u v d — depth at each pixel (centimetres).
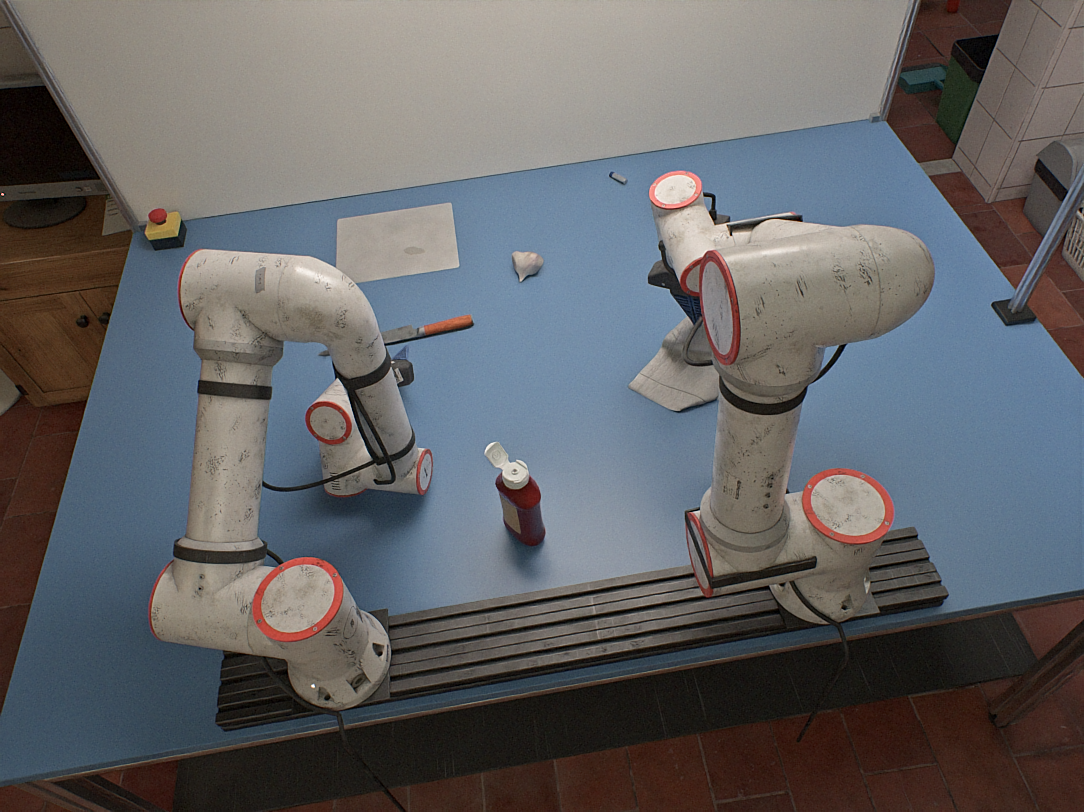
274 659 121.2
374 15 167.4
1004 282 166.0
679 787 186.1
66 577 137.2
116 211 233.2
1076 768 183.1
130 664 126.6
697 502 138.0
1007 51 283.7
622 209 189.4
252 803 167.9
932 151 330.1
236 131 182.3
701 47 183.7
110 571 137.3
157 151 183.1
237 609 103.7
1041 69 268.1
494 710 176.5
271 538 139.3
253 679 120.2
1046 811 178.1
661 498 139.0
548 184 197.4
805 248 76.5
